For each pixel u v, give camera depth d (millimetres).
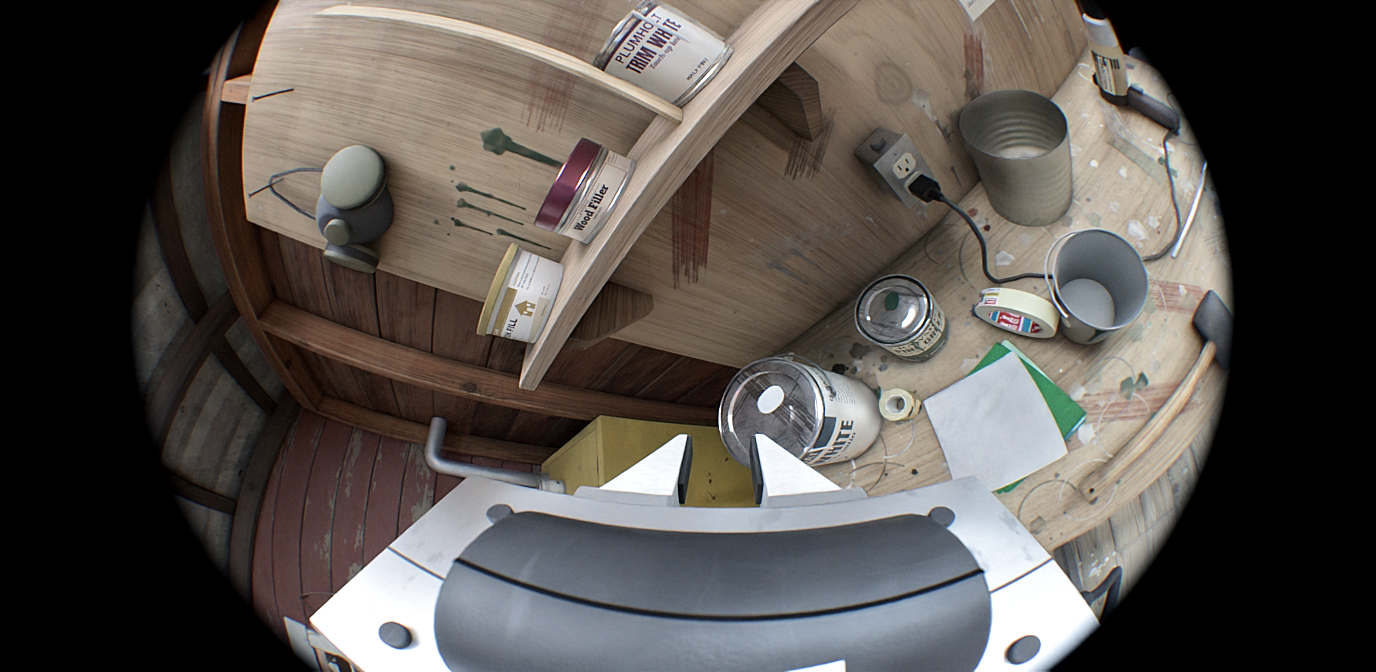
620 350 701
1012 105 200
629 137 273
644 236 370
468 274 361
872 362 452
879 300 365
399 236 291
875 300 370
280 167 148
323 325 438
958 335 347
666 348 555
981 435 263
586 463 726
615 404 831
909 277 333
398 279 441
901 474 338
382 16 57
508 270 263
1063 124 135
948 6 130
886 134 270
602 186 208
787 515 50
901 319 331
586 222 222
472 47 161
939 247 404
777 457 96
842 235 412
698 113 152
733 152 301
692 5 170
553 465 945
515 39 115
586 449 754
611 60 150
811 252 429
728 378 886
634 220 193
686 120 165
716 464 831
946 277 384
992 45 156
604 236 210
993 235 325
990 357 291
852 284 500
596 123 255
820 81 239
